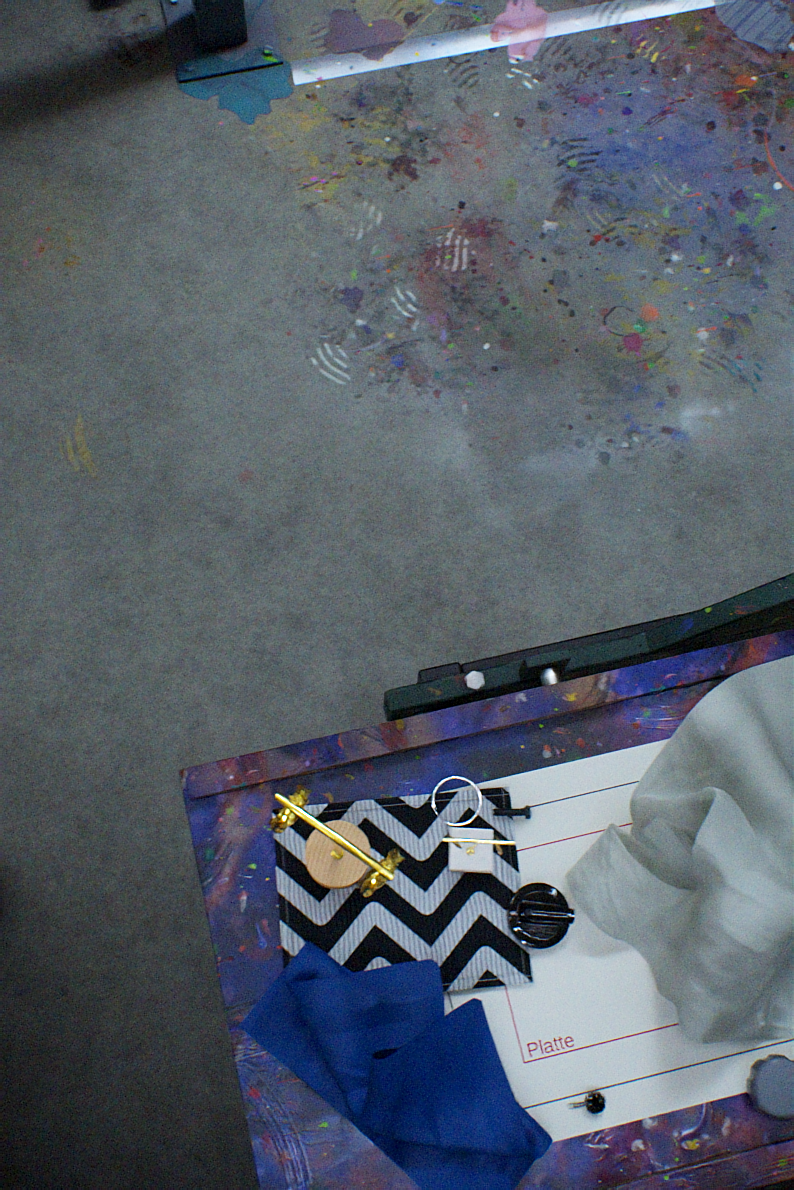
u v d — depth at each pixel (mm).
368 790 1066
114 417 2079
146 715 1946
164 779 1919
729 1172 979
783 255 2181
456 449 2073
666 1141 996
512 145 2232
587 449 2077
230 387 2097
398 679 1967
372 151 2224
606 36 2297
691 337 2136
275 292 2146
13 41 2273
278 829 934
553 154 2228
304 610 1995
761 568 2026
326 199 2196
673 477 2066
